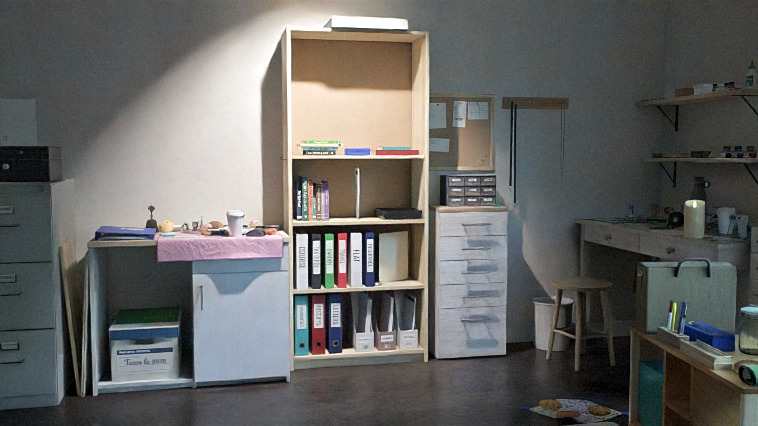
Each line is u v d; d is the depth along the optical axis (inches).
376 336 161.01
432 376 150.49
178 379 142.35
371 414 128.60
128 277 156.28
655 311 112.29
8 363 129.52
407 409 131.10
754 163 152.35
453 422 124.77
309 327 160.06
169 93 156.22
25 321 130.92
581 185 178.80
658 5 179.51
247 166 160.95
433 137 169.20
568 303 174.74
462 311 161.97
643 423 116.59
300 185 155.83
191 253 139.78
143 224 157.13
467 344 162.83
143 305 157.40
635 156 181.36
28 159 130.92
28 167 131.00
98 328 142.35
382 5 164.72
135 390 141.87
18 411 130.97
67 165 152.93
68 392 141.15
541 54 173.91
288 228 153.02
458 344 162.37
